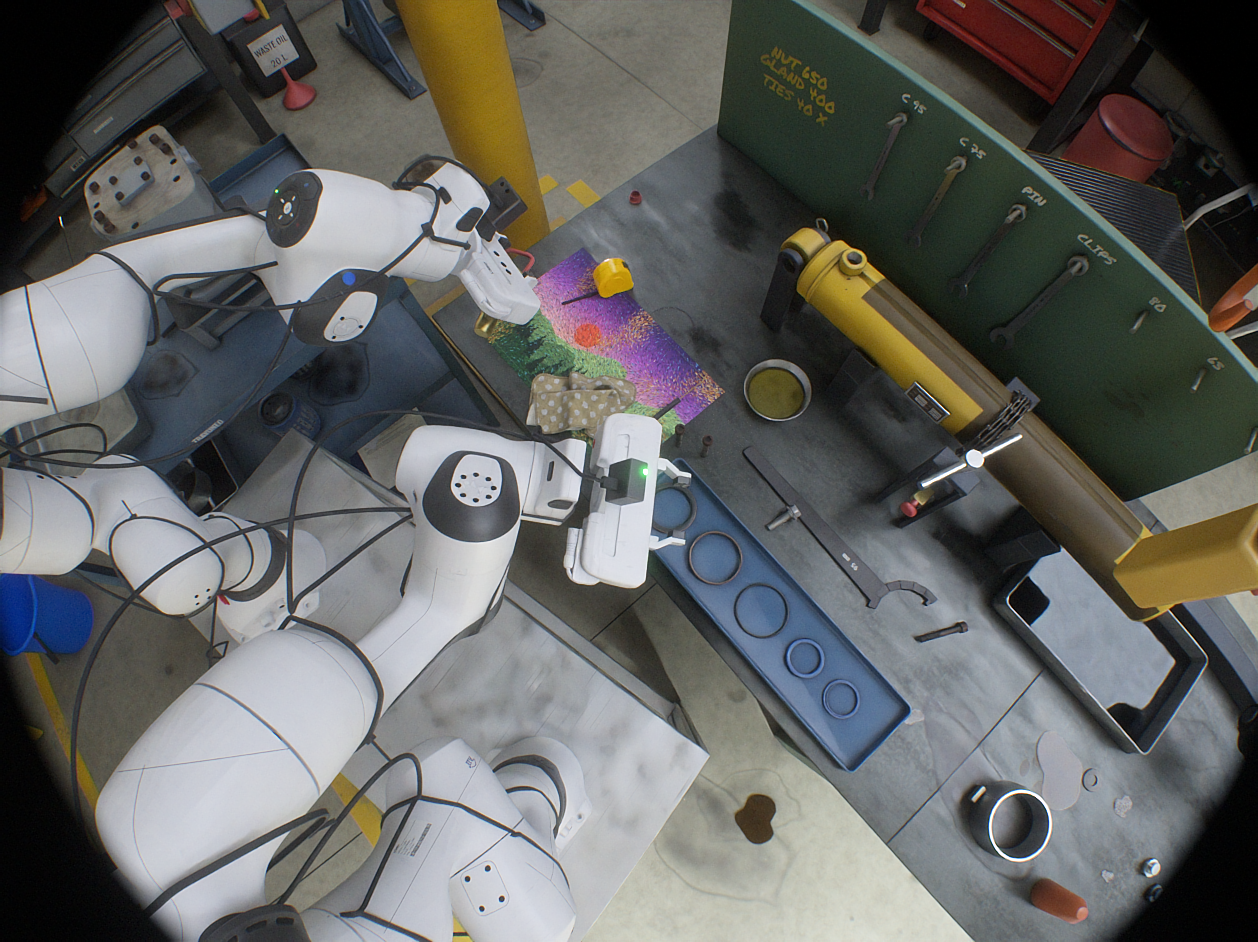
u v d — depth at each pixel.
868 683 0.819
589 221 1.078
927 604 0.847
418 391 1.365
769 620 0.849
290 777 0.316
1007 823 0.754
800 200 1.086
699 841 1.467
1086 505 0.685
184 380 1.009
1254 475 1.740
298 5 2.455
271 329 1.037
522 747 0.874
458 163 0.574
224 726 0.303
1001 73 2.322
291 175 0.482
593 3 2.472
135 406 0.968
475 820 0.538
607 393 0.917
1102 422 0.844
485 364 0.989
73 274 0.404
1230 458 0.684
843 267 0.780
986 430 0.731
